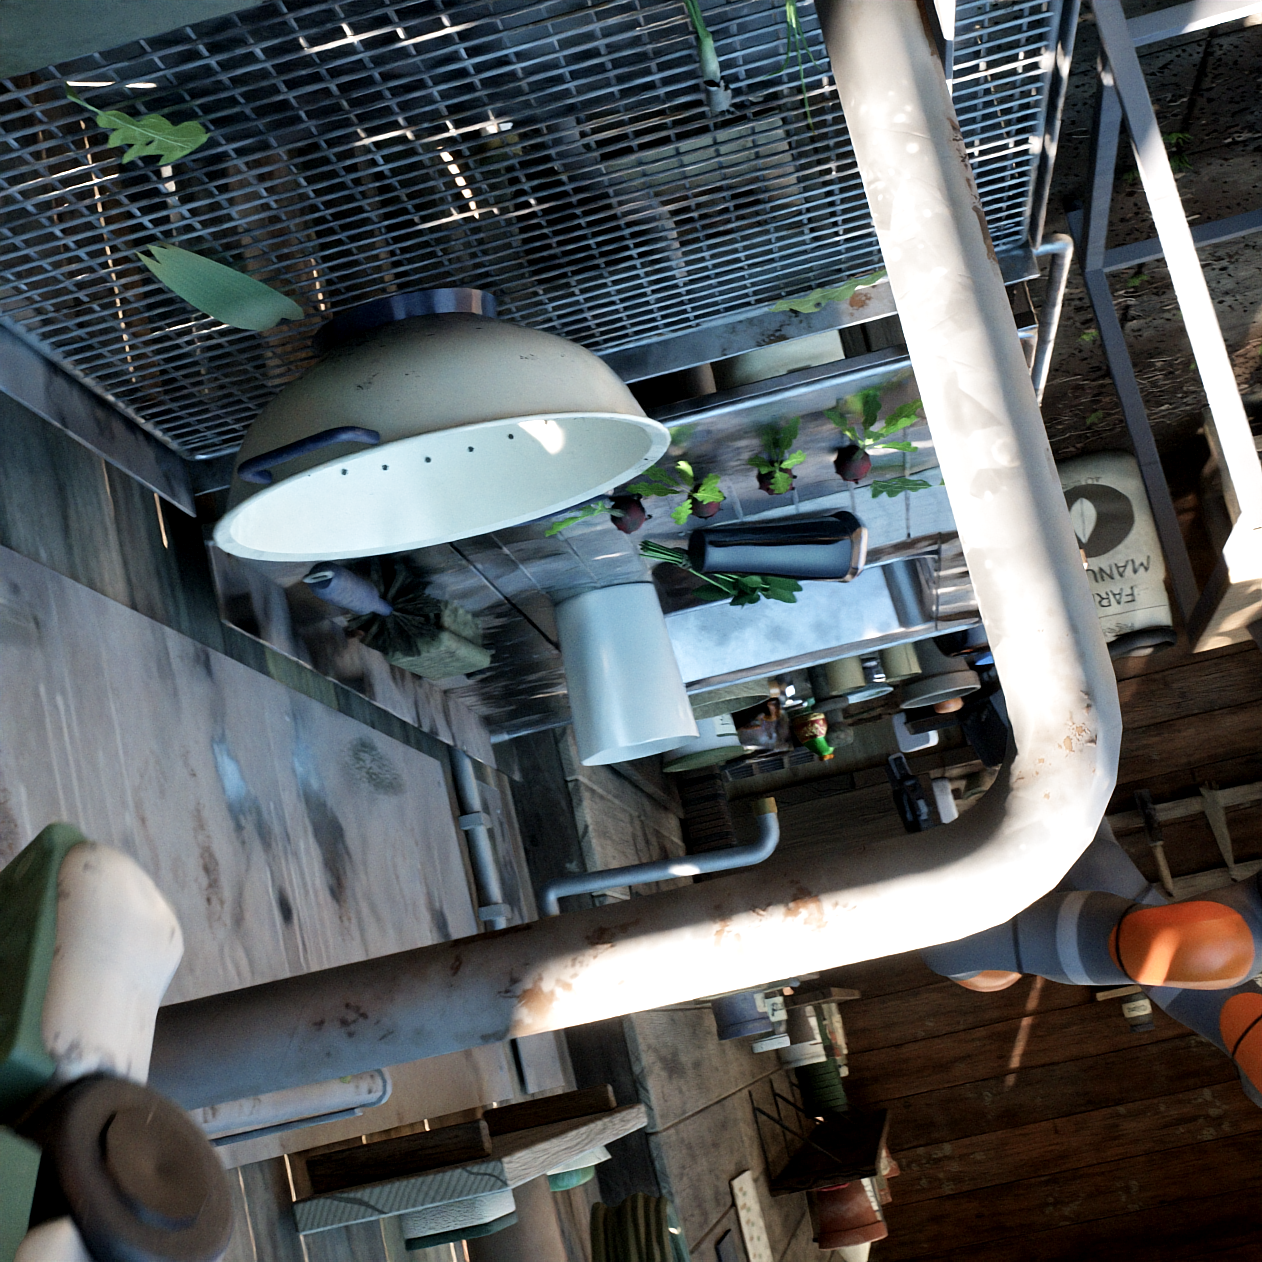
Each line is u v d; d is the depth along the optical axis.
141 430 1.614
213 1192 0.169
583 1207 3.018
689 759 3.710
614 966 0.467
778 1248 4.547
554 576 2.214
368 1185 1.669
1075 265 4.992
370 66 1.133
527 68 1.585
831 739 3.679
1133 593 6.771
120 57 1.530
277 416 1.415
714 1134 3.891
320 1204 1.670
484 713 2.910
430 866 2.525
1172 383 6.247
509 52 1.144
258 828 1.858
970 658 4.043
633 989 0.467
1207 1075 6.826
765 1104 5.155
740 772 4.498
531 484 1.585
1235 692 7.003
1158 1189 6.793
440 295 1.455
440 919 2.505
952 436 0.476
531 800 3.301
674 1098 3.444
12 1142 0.161
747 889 0.467
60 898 0.180
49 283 1.711
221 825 1.755
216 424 1.693
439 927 2.488
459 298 1.461
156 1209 0.164
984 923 0.461
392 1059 0.477
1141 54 3.898
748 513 2.128
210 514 2.011
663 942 0.465
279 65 1.557
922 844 0.463
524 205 3.956
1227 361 3.300
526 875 3.251
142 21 0.366
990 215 1.553
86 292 1.334
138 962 0.181
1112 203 4.637
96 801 1.484
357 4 1.471
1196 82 4.096
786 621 3.007
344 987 0.477
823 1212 4.751
